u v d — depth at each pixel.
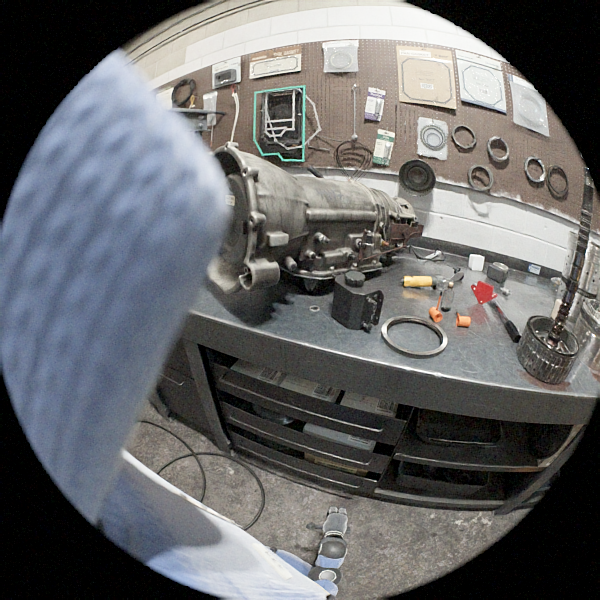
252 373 1.086
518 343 0.687
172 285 0.056
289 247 0.837
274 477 1.218
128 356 0.050
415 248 1.540
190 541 0.111
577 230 1.017
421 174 1.349
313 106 1.324
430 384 0.653
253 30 1.239
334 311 0.856
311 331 0.811
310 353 0.761
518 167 1.068
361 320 0.800
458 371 0.638
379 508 1.030
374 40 1.042
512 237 1.278
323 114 1.398
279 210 0.739
